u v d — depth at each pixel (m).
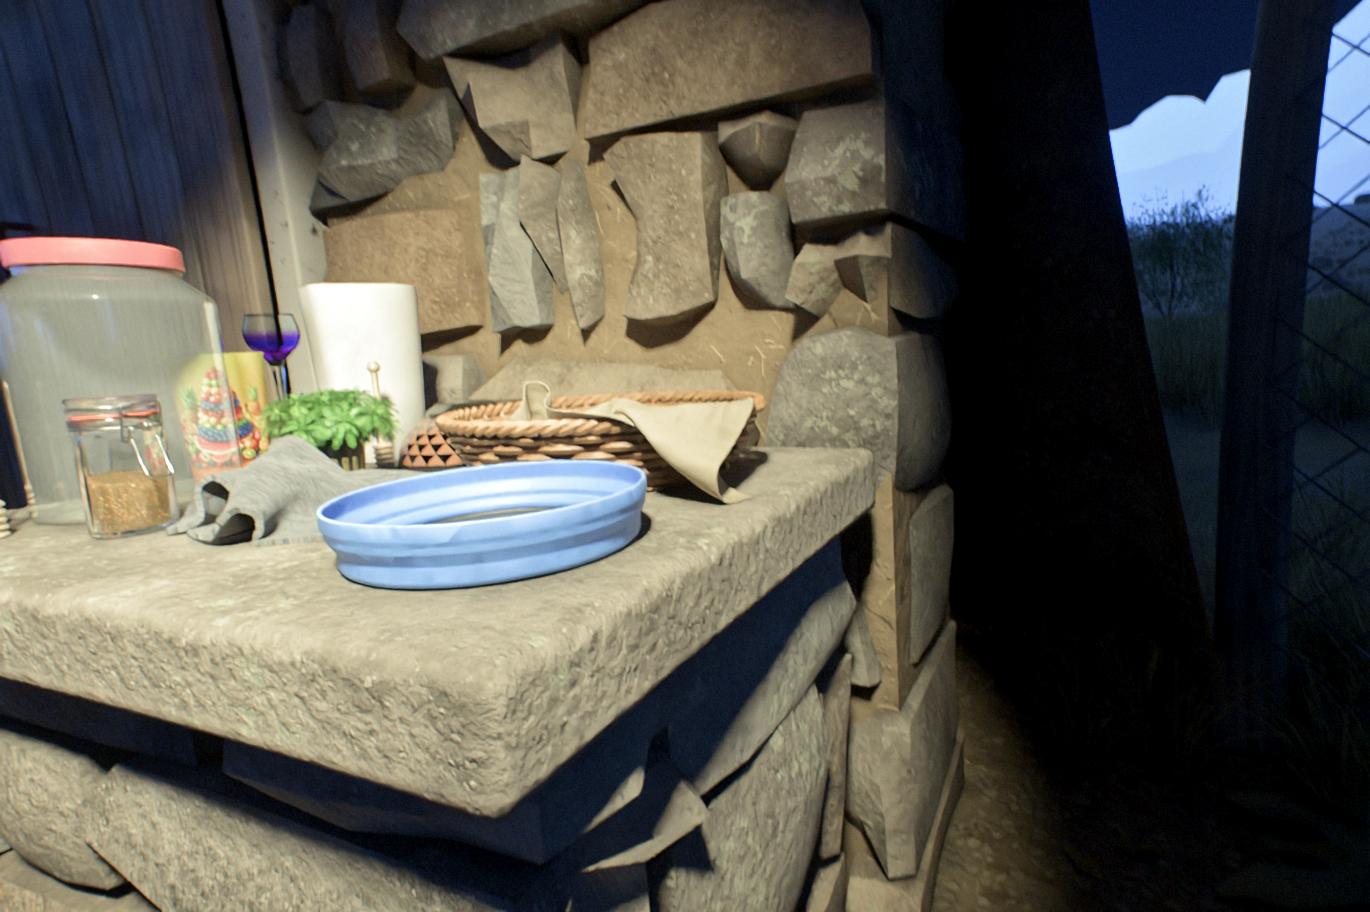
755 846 0.533
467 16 0.869
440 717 0.272
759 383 0.824
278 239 1.106
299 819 0.418
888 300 0.747
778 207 0.762
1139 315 1.033
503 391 0.946
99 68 1.191
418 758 0.282
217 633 0.340
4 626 0.431
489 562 0.355
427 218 0.995
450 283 0.982
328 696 0.303
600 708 0.317
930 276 0.862
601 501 0.378
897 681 0.804
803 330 0.790
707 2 0.741
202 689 0.348
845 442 0.754
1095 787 1.092
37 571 0.458
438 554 0.349
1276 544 1.106
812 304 0.756
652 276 0.831
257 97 1.074
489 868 0.368
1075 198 1.295
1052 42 1.241
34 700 0.534
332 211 1.109
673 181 0.778
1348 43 0.981
